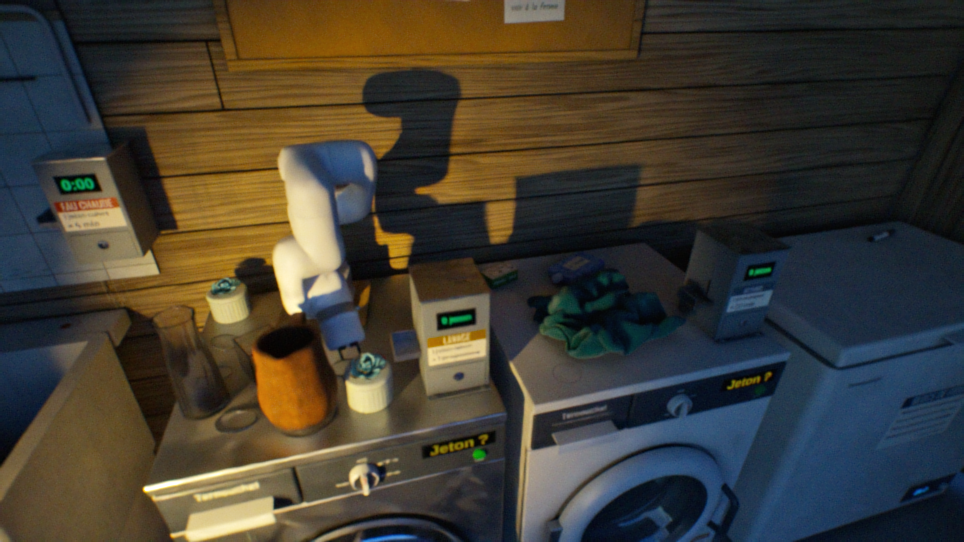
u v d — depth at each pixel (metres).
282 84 1.075
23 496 0.788
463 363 0.905
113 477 1.059
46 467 0.851
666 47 1.274
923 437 1.405
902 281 1.333
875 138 1.631
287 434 0.832
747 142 1.496
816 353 1.162
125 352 1.280
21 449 0.826
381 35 1.070
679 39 1.273
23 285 1.123
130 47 0.971
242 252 1.234
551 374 0.978
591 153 1.368
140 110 1.028
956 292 1.283
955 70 1.605
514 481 1.112
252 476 0.800
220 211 1.171
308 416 0.806
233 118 1.083
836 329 1.138
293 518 0.876
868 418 1.256
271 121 1.107
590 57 1.214
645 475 1.043
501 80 1.200
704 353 1.036
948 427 1.418
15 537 0.761
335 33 1.044
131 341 1.270
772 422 1.298
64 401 0.925
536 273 1.342
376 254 1.339
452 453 0.901
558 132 1.310
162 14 0.959
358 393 0.860
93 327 1.136
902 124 1.633
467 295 0.830
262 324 1.129
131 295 1.212
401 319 1.147
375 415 0.881
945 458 1.526
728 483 1.253
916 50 1.498
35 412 1.137
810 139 1.557
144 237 1.050
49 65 0.942
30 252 1.093
